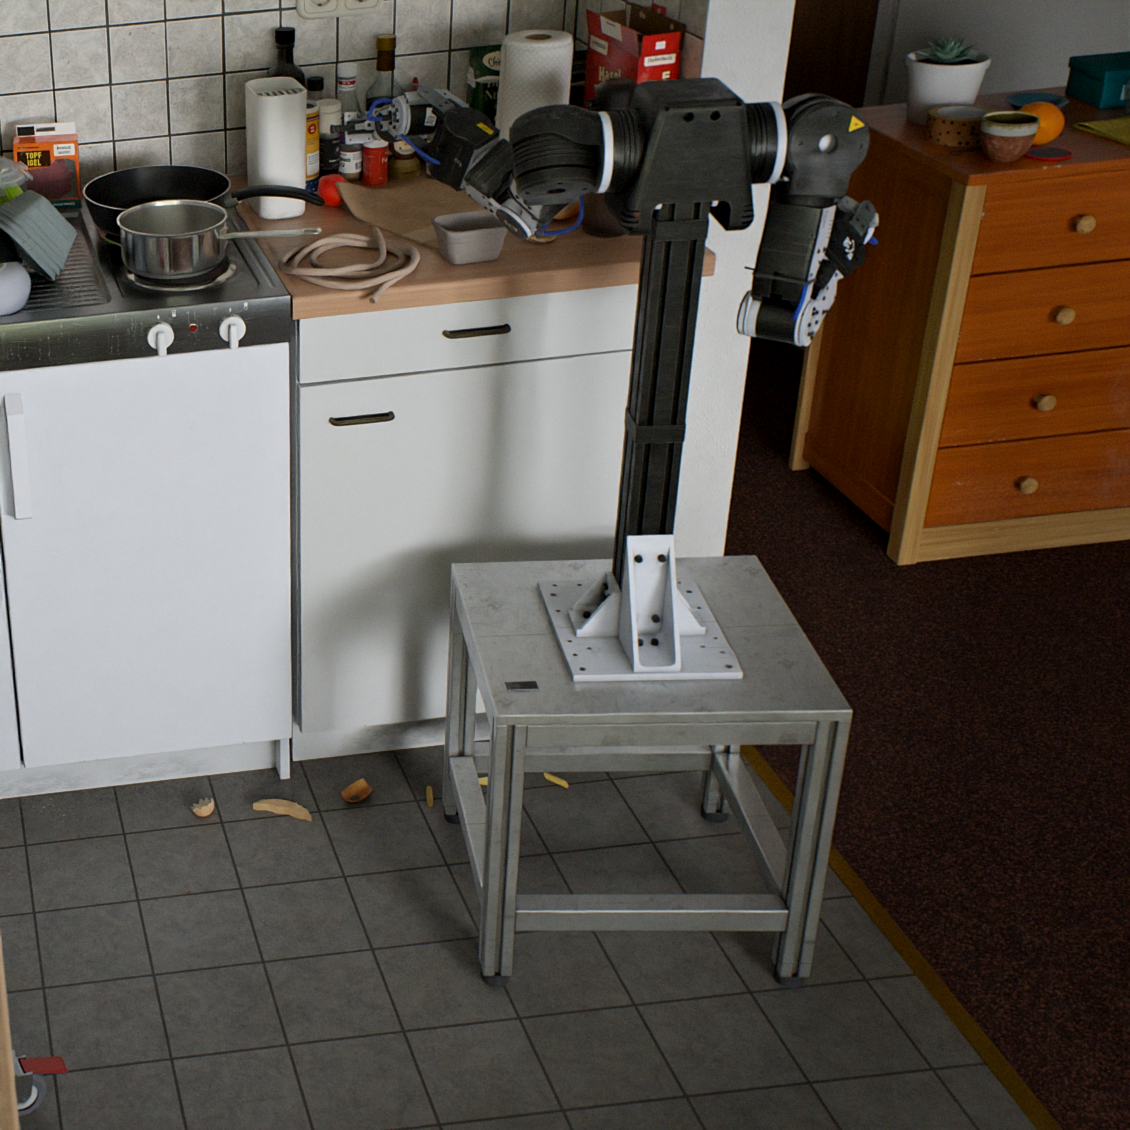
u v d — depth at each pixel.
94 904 2.684
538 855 2.713
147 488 2.631
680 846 2.710
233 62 2.974
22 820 2.884
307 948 2.564
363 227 2.760
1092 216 3.108
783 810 2.770
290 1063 2.368
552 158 2.071
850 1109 2.238
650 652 2.332
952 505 3.356
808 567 3.422
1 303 2.512
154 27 2.935
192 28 2.941
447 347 2.582
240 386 2.568
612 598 2.361
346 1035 2.406
